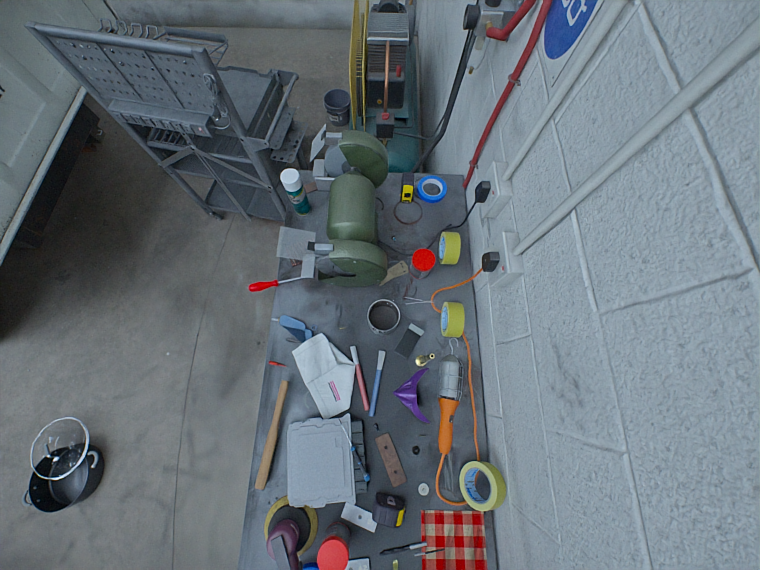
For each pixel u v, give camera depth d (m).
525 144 0.641
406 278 1.001
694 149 0.315
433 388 0.888
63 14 1.334
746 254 0.268
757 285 0.259
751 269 0.264
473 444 0.840
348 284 0.907
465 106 1.177
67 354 1.775
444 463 0.824
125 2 2.573
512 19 0.671
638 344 0.377
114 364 1.760
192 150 1.358
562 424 0.524
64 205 2.112
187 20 2.705
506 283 0.745
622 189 0.410
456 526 0.775
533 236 0.601
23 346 1.787
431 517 0.781
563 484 0.517
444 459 0.827
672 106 0.316
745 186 0.268
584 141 0.488
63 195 2.139
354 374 0.898
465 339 0.929
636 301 0.384
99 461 1.563
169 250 2.006
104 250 2.000
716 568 0.281
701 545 0.295
